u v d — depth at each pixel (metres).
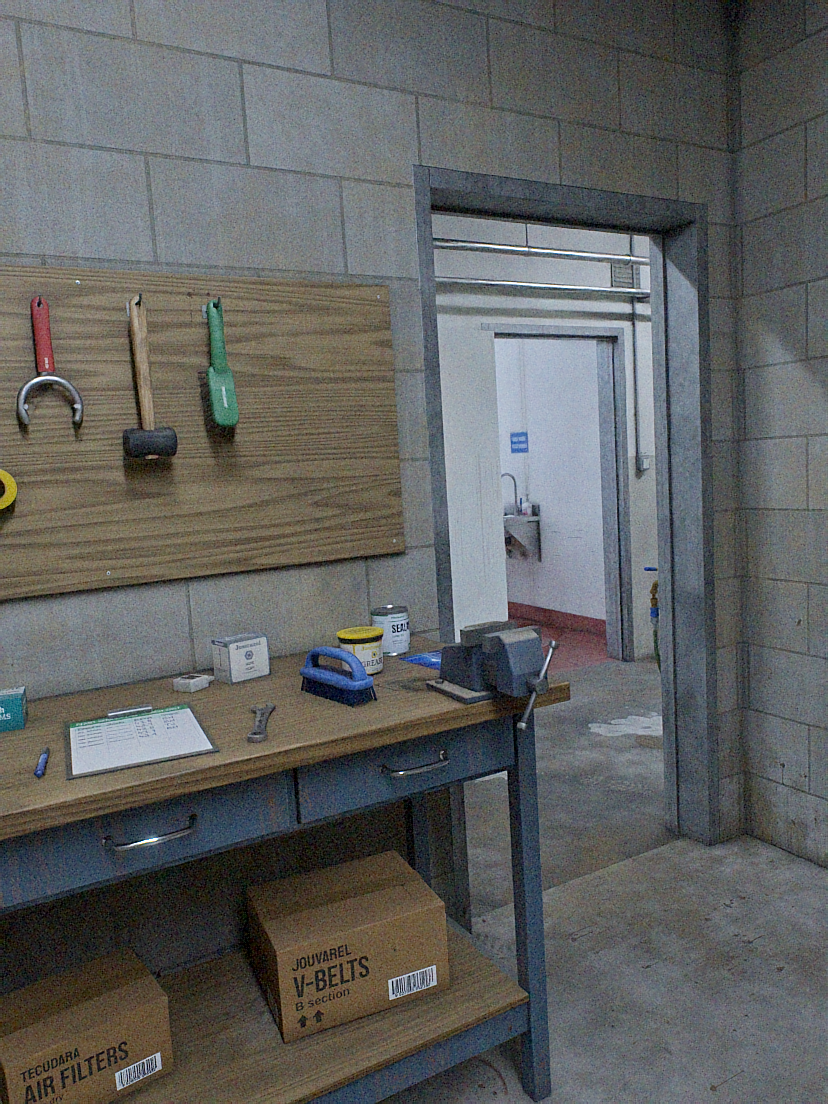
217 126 1.825
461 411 4.396
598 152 2.348
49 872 1.228
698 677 2.747
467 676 1.555
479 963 1.819
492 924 2.409
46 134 1.662
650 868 2.674
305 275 1.949
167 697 1.690
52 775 1.278
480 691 1.542
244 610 1.934
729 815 2.826
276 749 1.334
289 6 1.885
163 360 1.789
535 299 4.717
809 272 2.434
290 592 1.987
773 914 2.372
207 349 1.834
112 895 1.832
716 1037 1.894
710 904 2.443
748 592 2.748
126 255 1.752
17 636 1.701
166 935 1.898
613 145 2.373
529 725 1.654
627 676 4.950
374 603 2.100
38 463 1.683
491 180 2.181
